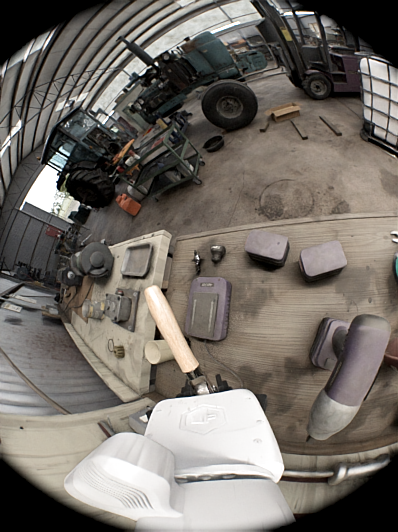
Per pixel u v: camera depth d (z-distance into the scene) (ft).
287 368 1.026
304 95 5.047
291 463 0.373
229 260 1.693
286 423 0.789
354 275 0.927
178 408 0.339
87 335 2.687
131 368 1.671
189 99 17.171
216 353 1.435
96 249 2.221
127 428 0.794
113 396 1.696
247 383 1.158
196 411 0.319
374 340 0.292
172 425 0.259
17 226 17.837
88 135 9.440
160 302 0.644
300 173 4.399
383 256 0.767
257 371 1.158
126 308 1.867
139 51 3.507
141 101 7.154
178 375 1.570
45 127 14.935
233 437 0.194
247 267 1.552
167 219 7.724
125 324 1.914
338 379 0.348
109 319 2.268
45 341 2.461
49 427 0.381
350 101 3.008
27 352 1.564
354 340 0.370
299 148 4.624
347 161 3.318
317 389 0.797
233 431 0.214
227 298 1.450
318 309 1.051
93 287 3.037
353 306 0.867
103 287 2.703
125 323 1.920
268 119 6.098
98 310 2.295
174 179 6.989
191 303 1.600
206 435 0.212
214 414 0.291
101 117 26.474
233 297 1.538
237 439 0.186
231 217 5.559
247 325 1.368
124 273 2.200
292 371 0.991
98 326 2.453
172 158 6.336
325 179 3.794
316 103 4.438
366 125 2.162
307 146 4.421
